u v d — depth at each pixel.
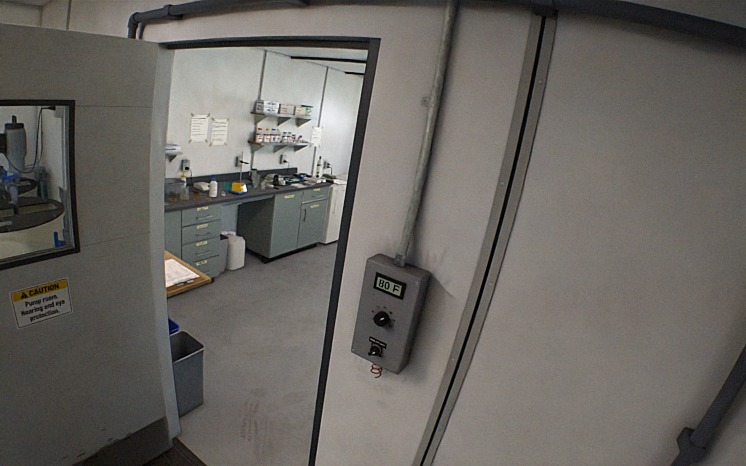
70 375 1.221
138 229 1.368
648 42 0.539
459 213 0.792
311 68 4.785
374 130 0.856
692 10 0.484
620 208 0.625
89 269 1.219
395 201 0.863
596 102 0.611
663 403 0.626
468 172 0.765
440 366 0.883
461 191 0.781
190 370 2.012
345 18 0.834
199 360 2.057
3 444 0.991
